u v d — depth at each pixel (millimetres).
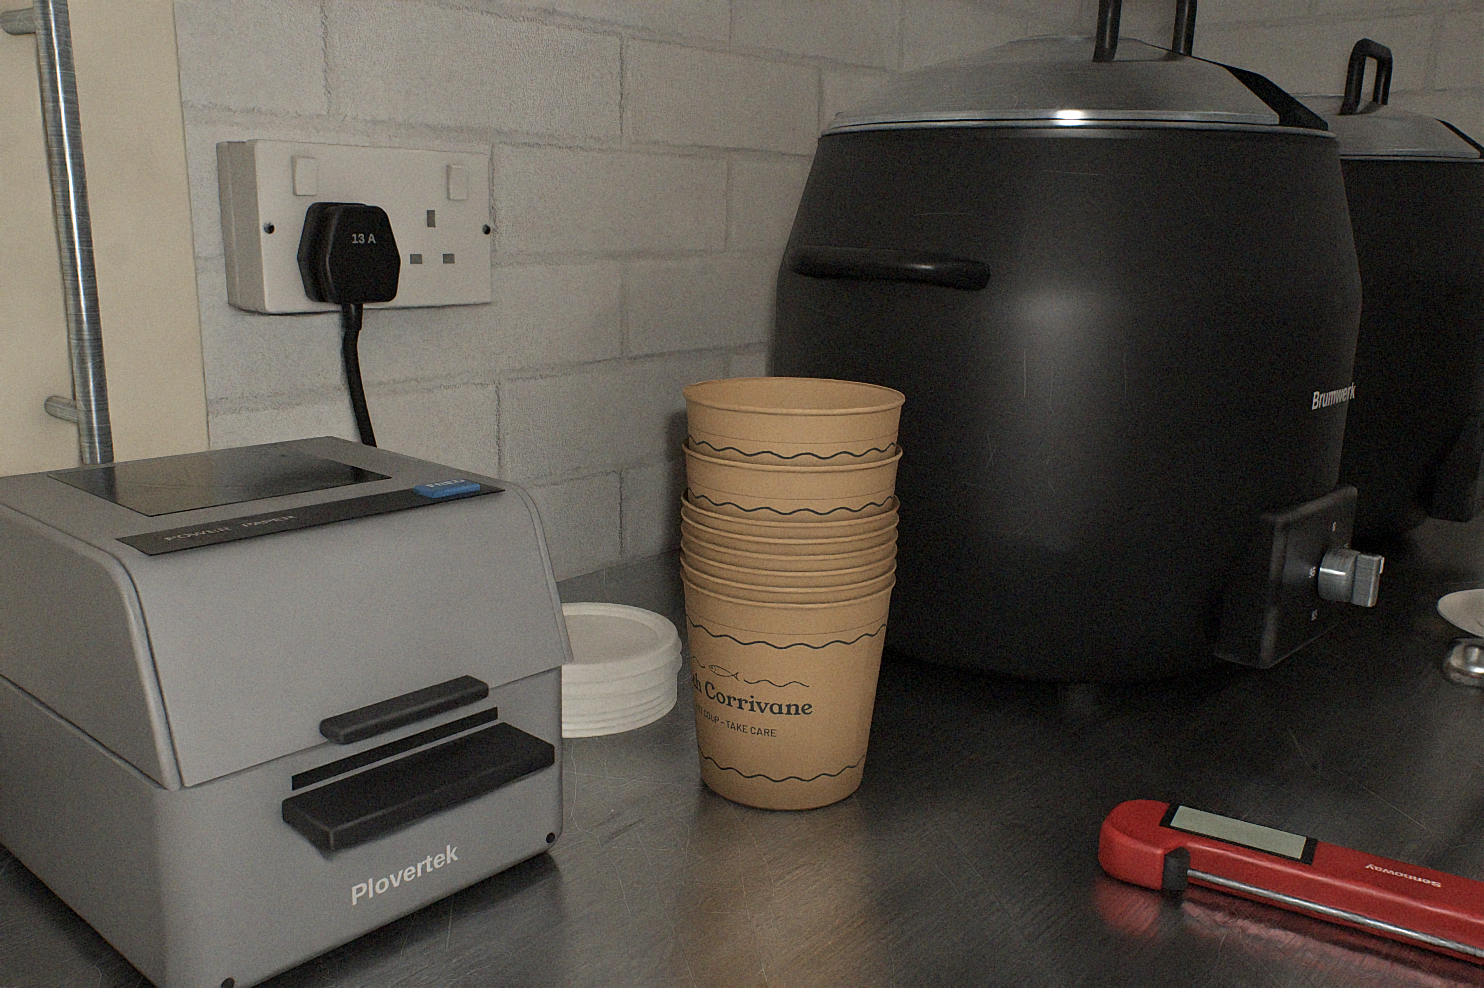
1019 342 615
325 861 429
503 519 487
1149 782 596
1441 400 957
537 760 453
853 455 518
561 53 817
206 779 392
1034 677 687
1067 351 610
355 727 415
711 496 531
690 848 524
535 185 818
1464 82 1183
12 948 448
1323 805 579
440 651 457
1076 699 686
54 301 561
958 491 641
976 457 634
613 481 917
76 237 523
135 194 580
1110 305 603
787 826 544
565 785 577
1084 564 637
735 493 522
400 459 546
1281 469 647
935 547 659
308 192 649
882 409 520
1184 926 478
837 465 516
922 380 640
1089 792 584
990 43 1214
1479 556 1013
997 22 1217
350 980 432
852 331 666
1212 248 608
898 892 495
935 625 690
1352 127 950
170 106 586
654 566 926
